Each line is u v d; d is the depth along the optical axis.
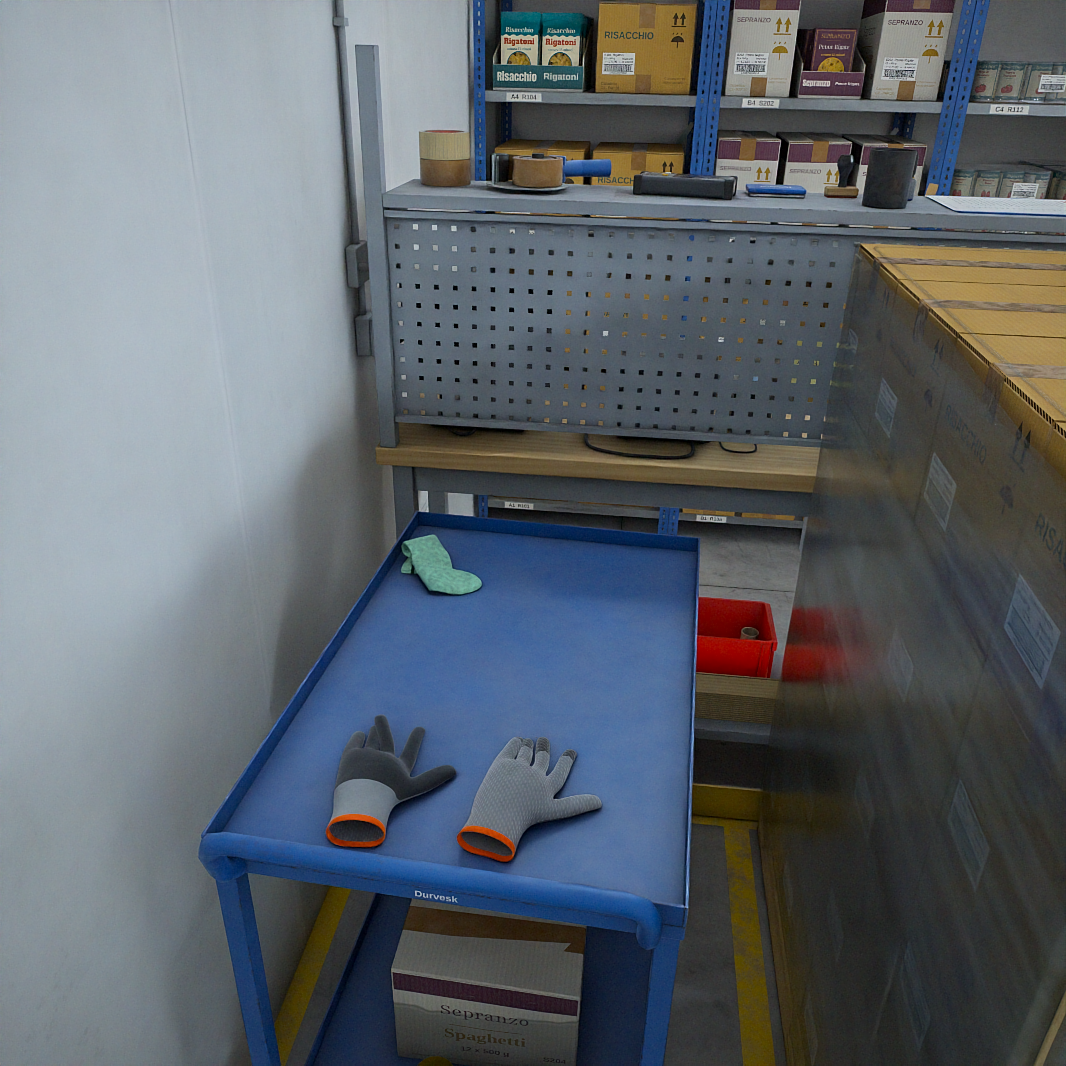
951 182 2.903
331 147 1.739
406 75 2.219
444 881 0.935
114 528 1.095
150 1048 1.279
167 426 1.203
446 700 1.348
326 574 1.889
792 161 2.964
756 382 1.854
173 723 1.277
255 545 1.516
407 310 1.871
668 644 1.488
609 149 3.078
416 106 2.332
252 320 1.442
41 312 0.934
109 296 1.051
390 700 1.345
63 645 1.011
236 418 1.409
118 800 1.148
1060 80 2.766
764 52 2.828
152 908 1.255
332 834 1.097
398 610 1.563
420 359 2.116
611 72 2.904
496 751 1.251
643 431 1.914
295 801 1.160
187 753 1.326
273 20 1.439
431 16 2.417
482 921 1.524
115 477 1.090
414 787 1.153
